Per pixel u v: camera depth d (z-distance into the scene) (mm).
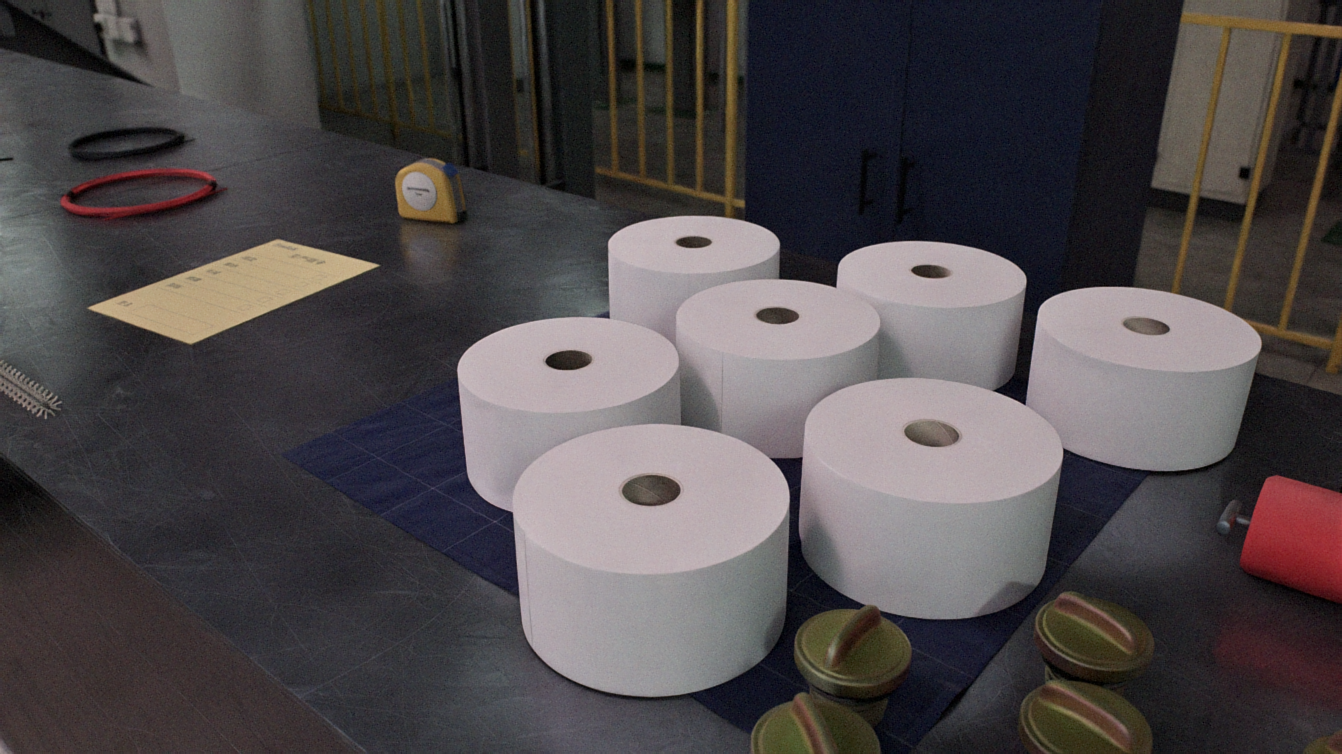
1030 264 2081
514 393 643
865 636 489
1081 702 441
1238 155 4979
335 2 7619
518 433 632
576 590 499
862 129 2219
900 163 2189
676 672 510
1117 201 2176
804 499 603
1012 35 1950
